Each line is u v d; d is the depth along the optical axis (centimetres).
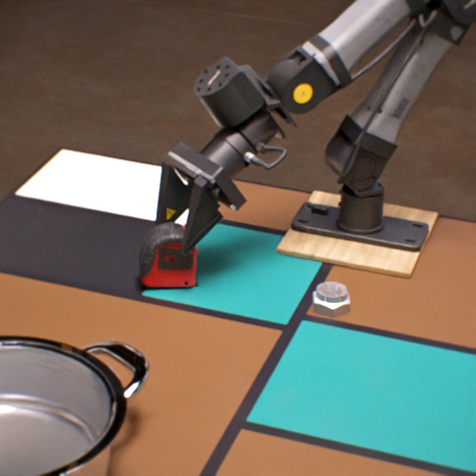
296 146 432.5
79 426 154.1
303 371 167.1
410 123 450.9
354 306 180.7
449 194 407.1
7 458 149.2
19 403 157.0
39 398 156.7
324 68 178.6
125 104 456.4
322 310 178.1
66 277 184.6
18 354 154.6
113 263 188.2
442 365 169.3
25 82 469.6
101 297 180.4
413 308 180.7
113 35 511.4
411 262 189.4
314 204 199.4
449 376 167.3
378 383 165.5
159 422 157.2
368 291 184.1
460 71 492.2
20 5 536.2
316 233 195.2
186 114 451.0
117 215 200.4
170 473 149.3
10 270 185.6
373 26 179.0
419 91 186.8
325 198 205.3
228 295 182.0
